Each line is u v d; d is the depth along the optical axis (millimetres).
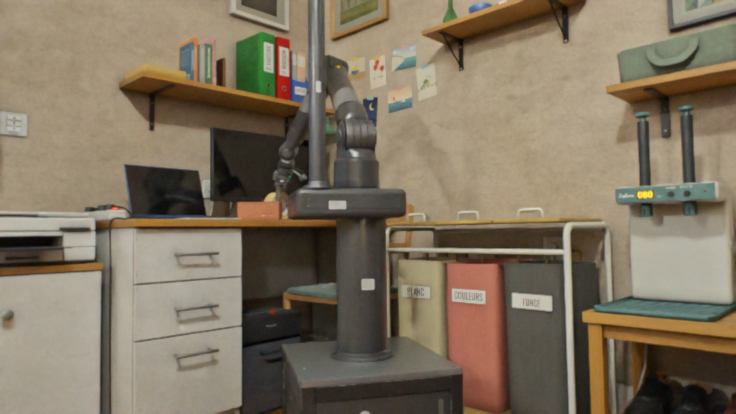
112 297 1793
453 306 1903
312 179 1605
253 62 2535
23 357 1605
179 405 1753
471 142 2259
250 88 2546
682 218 1597
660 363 1734
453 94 2330
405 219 2273
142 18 2333
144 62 2330
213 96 2402
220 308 1874
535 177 2053
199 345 1812
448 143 2342
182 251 1785
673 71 1566
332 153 2869
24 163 1992
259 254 2609
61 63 2097
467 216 2263
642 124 1600
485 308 1808
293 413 1589
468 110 2274
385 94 2611
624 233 1822
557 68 2004
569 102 1968
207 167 2521
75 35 2137
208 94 2366
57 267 1678
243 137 2478
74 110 2122
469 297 1850
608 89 1670
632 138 1812
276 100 2526
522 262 1869
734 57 1469
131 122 2279
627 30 1833
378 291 1661
